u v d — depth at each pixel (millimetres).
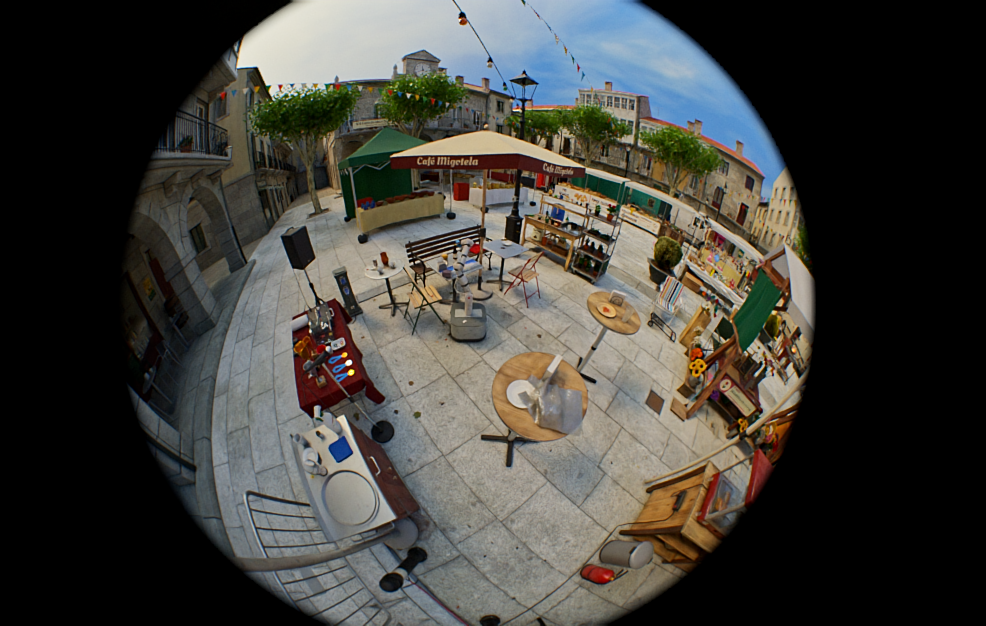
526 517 1179
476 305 2926
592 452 1594
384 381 2298
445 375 2406
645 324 3036
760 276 793
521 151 1405
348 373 1536
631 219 8776
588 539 870
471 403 2134
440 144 1734
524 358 1316
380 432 1778
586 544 831
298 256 1937
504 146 1460
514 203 4092
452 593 565
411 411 2033
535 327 3028
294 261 1993
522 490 1395
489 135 1825
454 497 1363
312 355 1592
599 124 9634
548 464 1571
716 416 1360
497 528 1117
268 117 3630
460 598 518
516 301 3493
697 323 2229
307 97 4357
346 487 758
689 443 1280
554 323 3091
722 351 1458
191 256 1666
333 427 957
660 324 2857
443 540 1023
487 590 591
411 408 2062
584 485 1336
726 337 1869
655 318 2993
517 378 1202
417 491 1386
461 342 2806
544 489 1377
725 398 1297
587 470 1453
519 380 1174
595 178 11084
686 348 2499
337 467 841
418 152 1631
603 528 917
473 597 528
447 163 1549
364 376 1674
